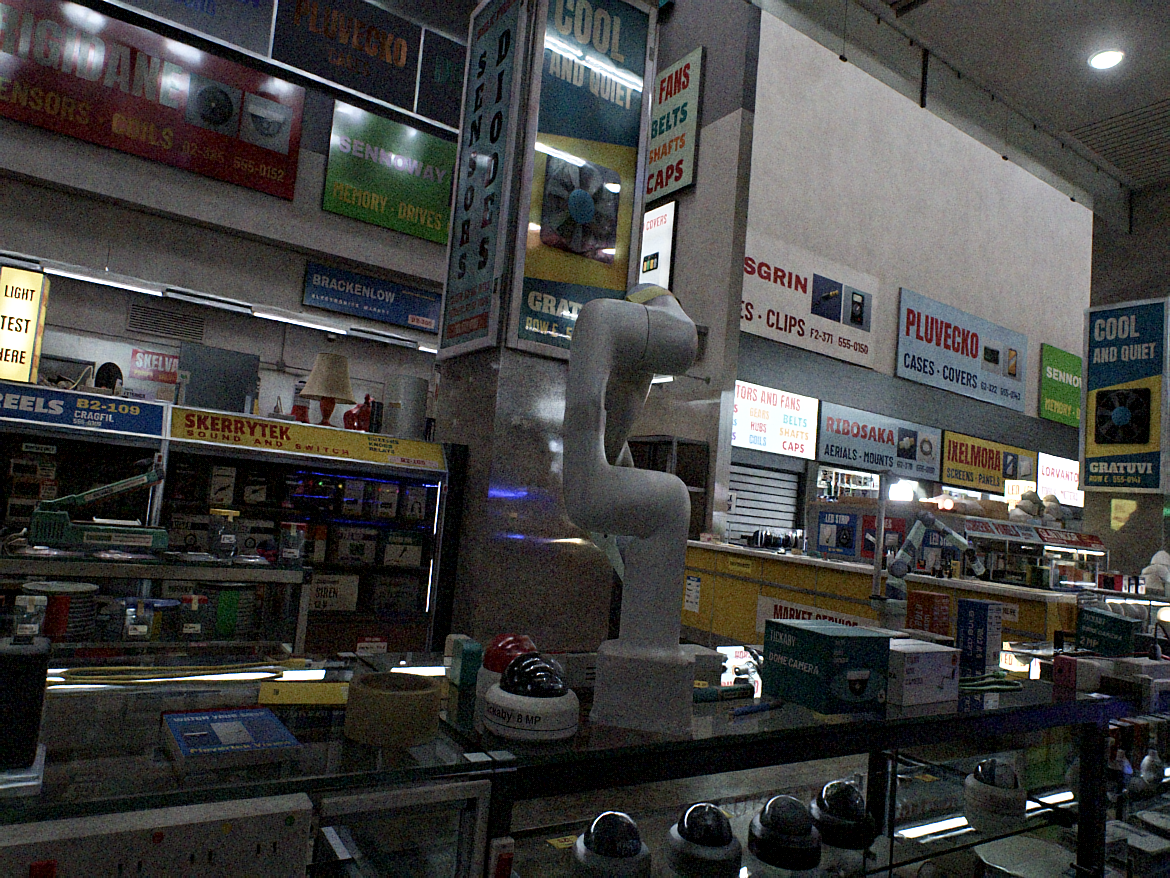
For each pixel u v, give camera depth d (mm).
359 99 11271
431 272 11542
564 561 4097
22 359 3216
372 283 11342
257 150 10505
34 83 9166
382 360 11461
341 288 11094
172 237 9985
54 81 9274
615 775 860
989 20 6104
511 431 3940
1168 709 1646
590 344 995
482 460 3955
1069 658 1569
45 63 9229
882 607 5478
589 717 963
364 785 708
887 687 1248
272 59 10551
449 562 4042
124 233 9695
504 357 3927
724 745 950
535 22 4052
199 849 607
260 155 10525
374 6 11354
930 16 6131
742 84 8615
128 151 9677
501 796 783
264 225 10272
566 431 997
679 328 1041
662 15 10108
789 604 6584
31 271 3238
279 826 639
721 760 947
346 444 3818
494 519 3878
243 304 9843
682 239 9210
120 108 9640
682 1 9765
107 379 3783
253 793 659
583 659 1087
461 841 764
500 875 763
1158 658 1707
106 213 9595
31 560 1865
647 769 885
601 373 991
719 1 9132
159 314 9868
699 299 8818
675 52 9767
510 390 3942
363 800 699
